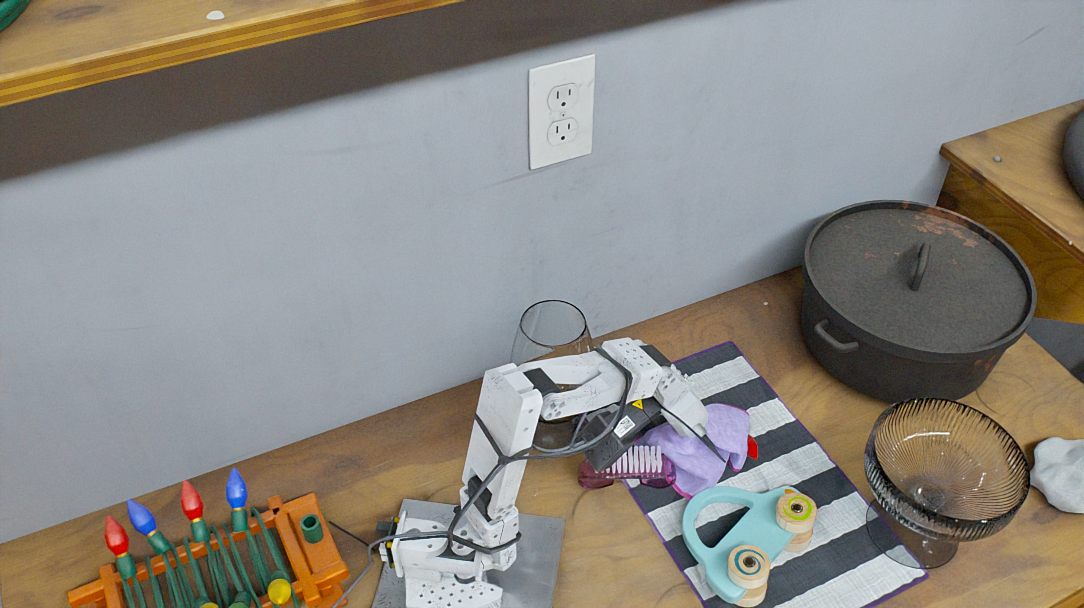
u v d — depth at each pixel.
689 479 1.008
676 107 0.983
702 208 1.104
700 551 0.917
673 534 0.964
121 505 0.991
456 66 0.835
